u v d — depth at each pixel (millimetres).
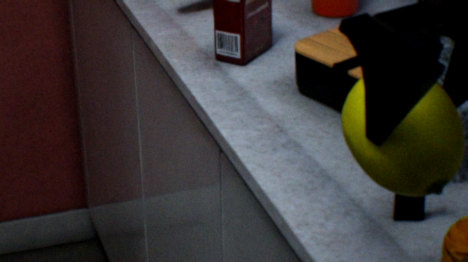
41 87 2445
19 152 2498
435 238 942
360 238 956
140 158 1784
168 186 1600
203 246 1433
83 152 2483
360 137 630
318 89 1217
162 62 1422
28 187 2540
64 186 2559
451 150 611
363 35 563
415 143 607
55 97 2462
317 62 1204
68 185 2561
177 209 1562
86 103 2312
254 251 1189
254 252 1190
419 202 963
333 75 1183
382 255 926
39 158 2515
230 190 1254
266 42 1384
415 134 608
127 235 2044
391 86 591
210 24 1499
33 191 2547
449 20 575
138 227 1910
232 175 1235
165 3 1596
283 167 1095
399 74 583
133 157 1853
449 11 593
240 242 1243
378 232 962
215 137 1210
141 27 1521
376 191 1032
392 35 537
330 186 1050
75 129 2505
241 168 1123
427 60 551
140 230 1895
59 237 2597
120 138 1954
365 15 590
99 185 2310
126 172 1946
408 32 551
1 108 2444
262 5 1354
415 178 613
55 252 2577
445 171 613
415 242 940
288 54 1375
